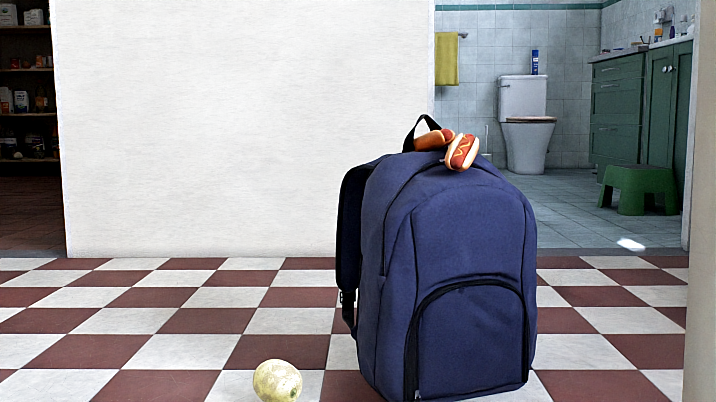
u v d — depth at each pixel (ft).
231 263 7.021
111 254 7.345
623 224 9.238
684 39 9.903
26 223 9.766
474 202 3.436
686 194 7.496
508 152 17.603
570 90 17.990
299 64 6.998
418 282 3.393
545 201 11.686
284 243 7.283
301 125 7.091
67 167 7.214
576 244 7.904
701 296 1.231
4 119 18.477
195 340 4.631
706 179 1.206
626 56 12.151
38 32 17.726
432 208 3.357
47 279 6.391
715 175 1.174
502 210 3.492
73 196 7.259
